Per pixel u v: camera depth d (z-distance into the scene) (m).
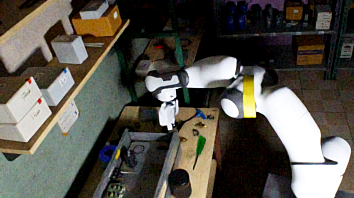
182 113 1.802
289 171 2.113
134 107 1.916
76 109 1.447
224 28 2.840
